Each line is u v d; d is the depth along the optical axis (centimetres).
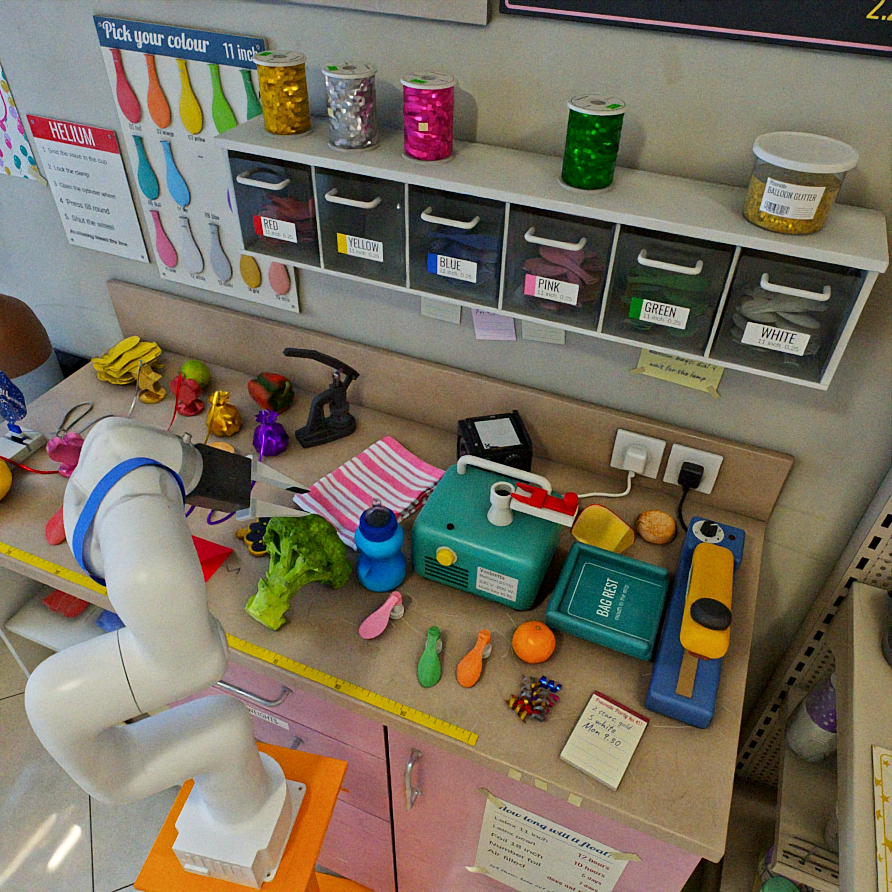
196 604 63.3
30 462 133.0
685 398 120.5
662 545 122.0
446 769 105.6
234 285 143.4
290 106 104.2
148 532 64.1
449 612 110.5
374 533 104.6
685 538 117.8
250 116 118.7
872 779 95.4
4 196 154.8
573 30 94.2
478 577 107.2
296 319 143.6
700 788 91.4
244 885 93.9
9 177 150.8
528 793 100.2
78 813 173.5
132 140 131.5
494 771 100.2
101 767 71.2
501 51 99.1
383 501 126.3
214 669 67.0
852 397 109.3
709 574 101.1
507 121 104.5
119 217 144.9
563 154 104.2
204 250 140.9
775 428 117.4
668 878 99.4
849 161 81.0
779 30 84.7
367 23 103.8
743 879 150.9
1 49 131.7
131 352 152.0
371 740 109.5
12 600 152.1
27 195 151.9
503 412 134.6
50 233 156.2
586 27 93.4
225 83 117.3
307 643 105.7
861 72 85.2
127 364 150.1
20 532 120.2
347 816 133.1
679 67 92.1
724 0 85.0
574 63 96.5
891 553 123.2
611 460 130.5
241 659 104.7
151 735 79.3
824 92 87.8
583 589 108.5
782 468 118.8
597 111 87.5
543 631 102.3
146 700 64.8
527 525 107.0
